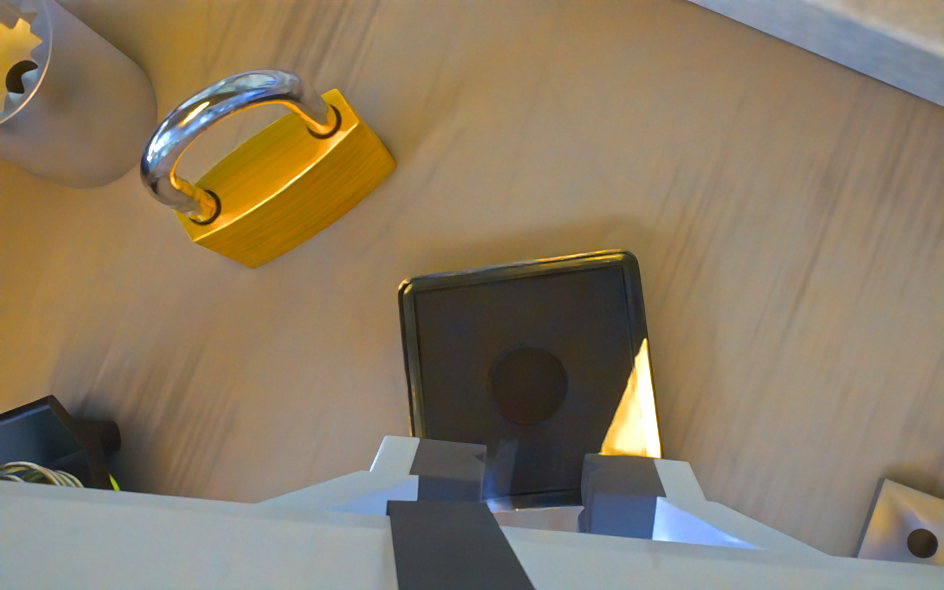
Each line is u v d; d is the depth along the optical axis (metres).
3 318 0.227
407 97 0.217
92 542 0.081
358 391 0.210
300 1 0.225
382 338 0.211
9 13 0.204
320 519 0.089
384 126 0.217
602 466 0.133
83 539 0.082
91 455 0.204
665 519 0.122
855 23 0.183
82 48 0.197
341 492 0.115
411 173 0.215
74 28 0.197
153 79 0.229
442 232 0.212
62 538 0.081
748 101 0.205
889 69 0.193
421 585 0.067
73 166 0.213
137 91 0.219
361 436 0.209
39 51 0.188
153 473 0.216
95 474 0.203
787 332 0.197
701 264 0.202
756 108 0.204
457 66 0.216
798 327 0.197
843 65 0.202
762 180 0.202
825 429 0.193
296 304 0.215
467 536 0.082
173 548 0.081
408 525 0.084
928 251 0.195
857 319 0.195
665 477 0.130
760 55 0.205
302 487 0.210
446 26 0.218
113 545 0.081
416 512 0.089
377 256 0.214
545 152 0.210
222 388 0.216
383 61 0.220
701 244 0.202
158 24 0.230
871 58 0.192
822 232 0.199
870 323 0.195
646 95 0.208
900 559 0.184
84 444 0.203
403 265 0.212
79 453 0.202
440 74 0.217
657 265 0.203
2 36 0.208
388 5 0.221
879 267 0.196
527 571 0.082
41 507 0.087
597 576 0.082
